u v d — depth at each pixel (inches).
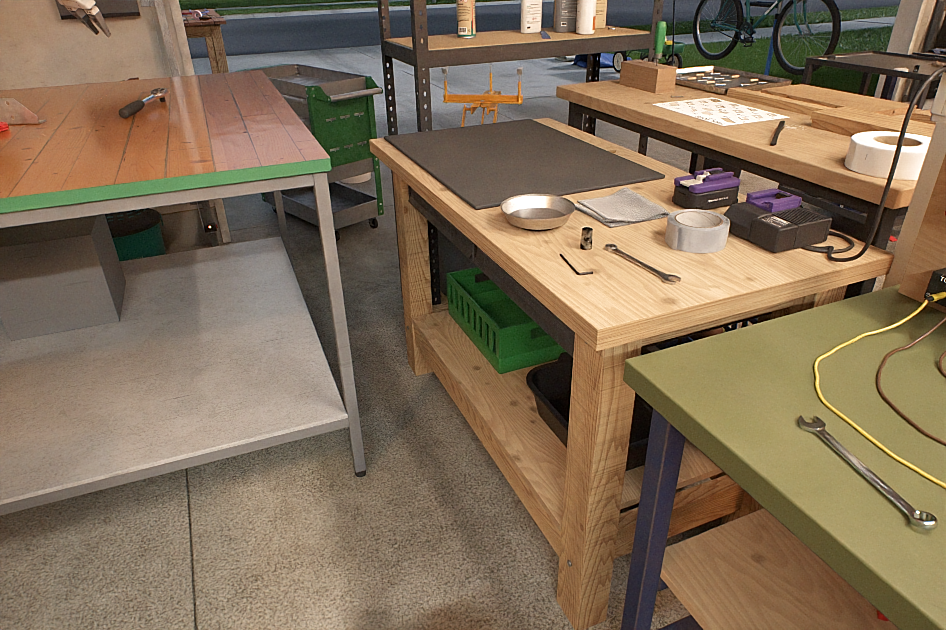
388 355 93.45
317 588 59.12
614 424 44.26
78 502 69.29
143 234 111.99
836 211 123.09
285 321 84.68
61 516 67.58
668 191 57.80
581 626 54.41
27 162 55.00
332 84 118.08
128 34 110.56
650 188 58.64
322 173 54.79
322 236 57.33
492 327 70.81
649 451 36.15
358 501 68.47
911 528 23.86
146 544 64.06
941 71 37.08
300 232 136.42
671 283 41.60
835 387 31.58
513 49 81.59
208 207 124.18
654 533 38.05
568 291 41.19
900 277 44.80
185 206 126.68
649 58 89.74
